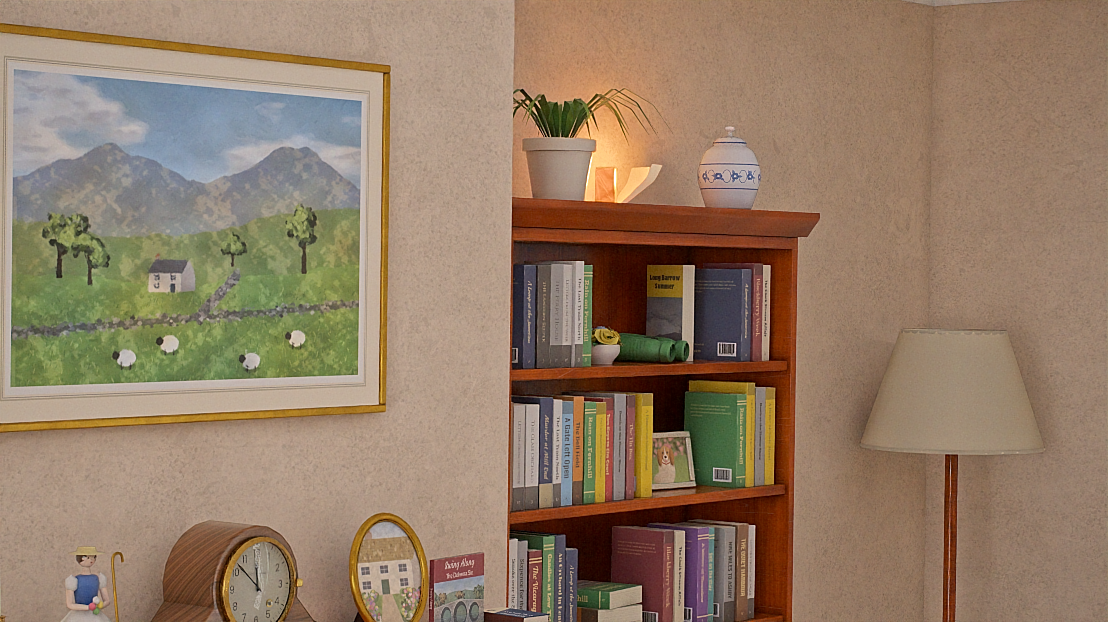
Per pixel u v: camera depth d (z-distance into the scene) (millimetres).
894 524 5998
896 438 5588
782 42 5573
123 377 3570
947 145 6071
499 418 4262
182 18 3671
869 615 5916
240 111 3740
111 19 3564
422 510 4111
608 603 4675
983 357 5591
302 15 3867
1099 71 5817
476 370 4212
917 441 5553
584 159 4607
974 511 6027
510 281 4277
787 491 5102
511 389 4393
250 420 3797
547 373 4484
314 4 3887
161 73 3614
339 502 3955
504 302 4266
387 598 3906
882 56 5910
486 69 4216
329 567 3940
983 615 6013
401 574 3932
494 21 4230
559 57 4947
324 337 3893
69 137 3482
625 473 4710
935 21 6091
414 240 4082
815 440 5714
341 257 3919
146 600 3639
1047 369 5903
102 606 3413
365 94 3954
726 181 5055
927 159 6085
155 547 3650
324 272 3889
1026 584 5940
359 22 3968
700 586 4904
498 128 4244
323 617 3931
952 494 5712
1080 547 5851
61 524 3511
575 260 4952
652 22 5188
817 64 5688
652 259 5155
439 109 4124
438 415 4137
